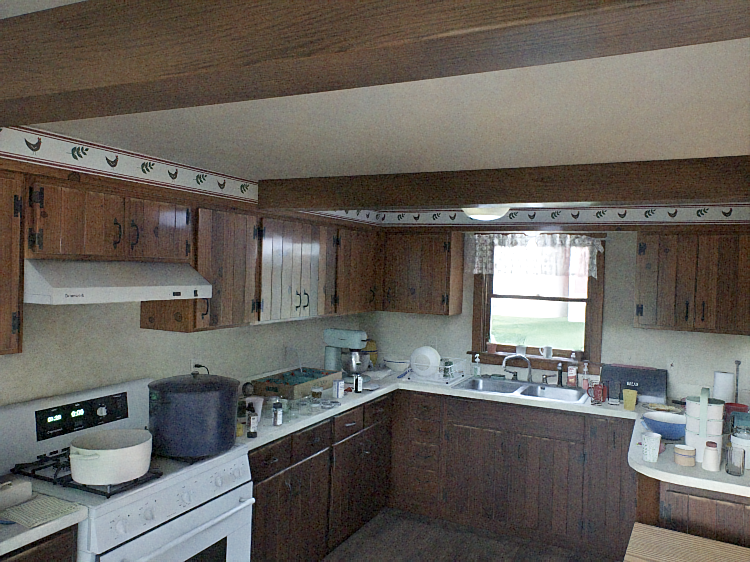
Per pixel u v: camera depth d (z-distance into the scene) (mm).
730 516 2327
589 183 2362
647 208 3661
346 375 4083
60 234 2133
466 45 766
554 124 1760
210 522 2252
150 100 1077
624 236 4032
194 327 2758
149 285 2354
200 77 933
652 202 2337
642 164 2279
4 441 2180
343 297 3996
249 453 2673
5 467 2193
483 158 2314
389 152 2248
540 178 2445
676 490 2423
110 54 997
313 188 2924
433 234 4305
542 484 3678
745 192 2136
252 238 3098
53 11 1057
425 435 4014
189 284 2552
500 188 2517
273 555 2866
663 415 3030
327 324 4458
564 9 679
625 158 2244
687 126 1751
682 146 2018
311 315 3642
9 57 1110
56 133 2092
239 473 2486
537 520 3693
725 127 1755
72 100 1099
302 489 3074
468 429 3882
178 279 2535
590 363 4074
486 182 2543
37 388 2426
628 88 1409
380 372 4398
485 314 4482
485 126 1805
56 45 1055
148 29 960
